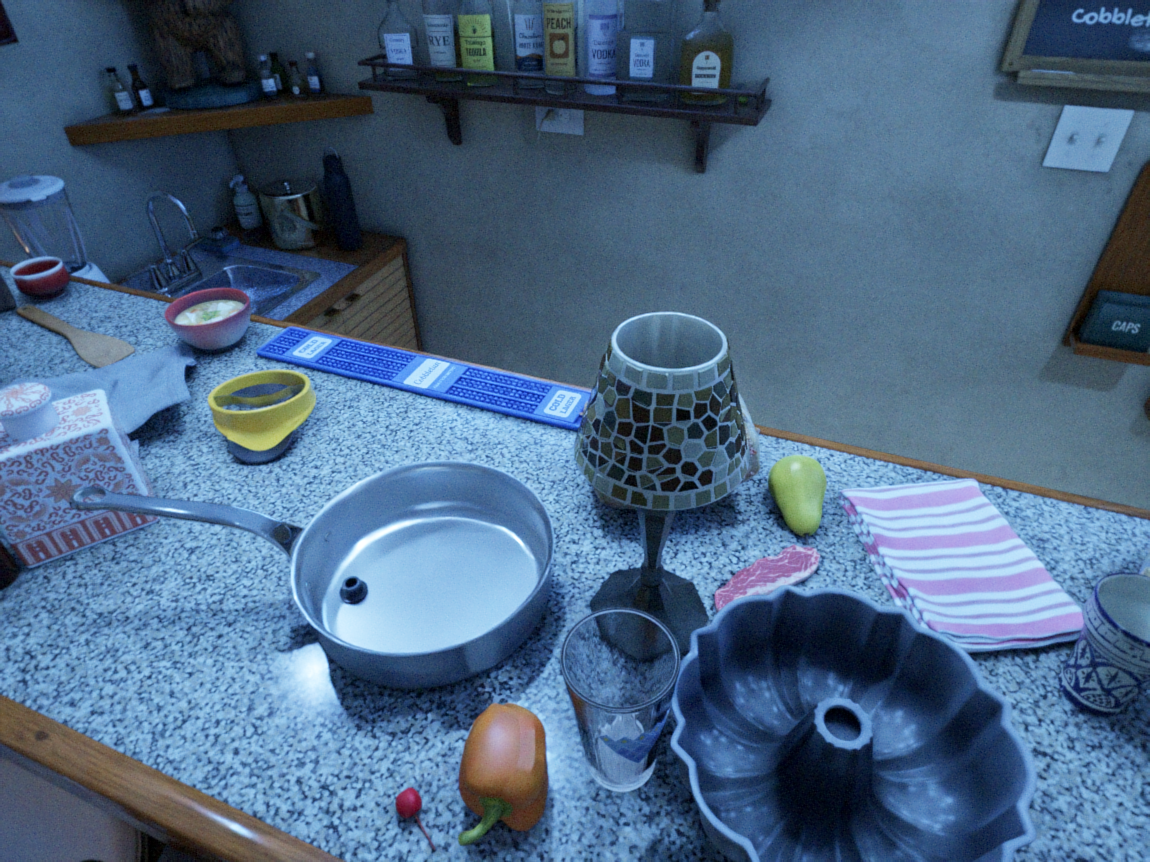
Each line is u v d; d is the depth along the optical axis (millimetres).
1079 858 562
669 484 546
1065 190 1479
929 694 629
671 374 514
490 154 1923
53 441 756
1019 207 1528
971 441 1877
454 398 1040
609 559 809
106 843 824
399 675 658
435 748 640
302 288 1934
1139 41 1298
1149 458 1729
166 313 1132
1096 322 1522
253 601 771
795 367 1946
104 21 1806
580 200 1901
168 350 1164
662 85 1518
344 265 2046
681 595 741
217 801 603
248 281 2079
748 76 1579
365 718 663
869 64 1482
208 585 789
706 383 521
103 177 1891
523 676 695
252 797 609
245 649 724
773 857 564
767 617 651
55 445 757
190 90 1899
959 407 1836
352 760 632
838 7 1446
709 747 629
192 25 1805
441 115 1911
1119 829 578
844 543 821
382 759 633
